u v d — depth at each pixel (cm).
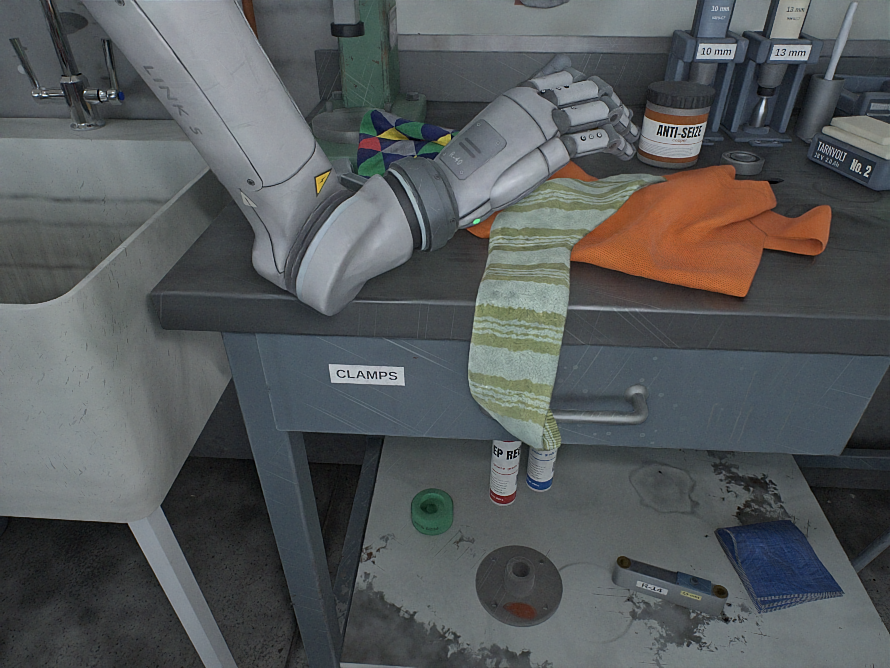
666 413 56.6
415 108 81.5
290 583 79.9
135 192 99.2
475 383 49.7
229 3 27.5
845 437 56.9
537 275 48.8
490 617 99.7
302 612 83.9
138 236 67.1
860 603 101.4
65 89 95.1
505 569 105.6
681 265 51.4
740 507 117.8
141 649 114.8
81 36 97.7
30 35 98.1
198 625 92.2
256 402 61.2
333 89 97.5
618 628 98.1
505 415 49.4
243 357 57.9
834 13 86.0
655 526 114.3
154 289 49.6
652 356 52.9
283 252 36.4
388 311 48.9
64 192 100.0
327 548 133.0
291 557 76.4
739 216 57.6
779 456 128.8
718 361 52.8
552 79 42.7
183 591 86.9
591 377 54.7
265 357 55.9
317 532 77.8
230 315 50.1
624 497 119.9
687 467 126.3
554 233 54.4
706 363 53.0
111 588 125.1
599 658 94.1
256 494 145.3
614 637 96.8
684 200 56.2
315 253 35.8
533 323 47.2
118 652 114.3
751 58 76.2
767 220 59.4
